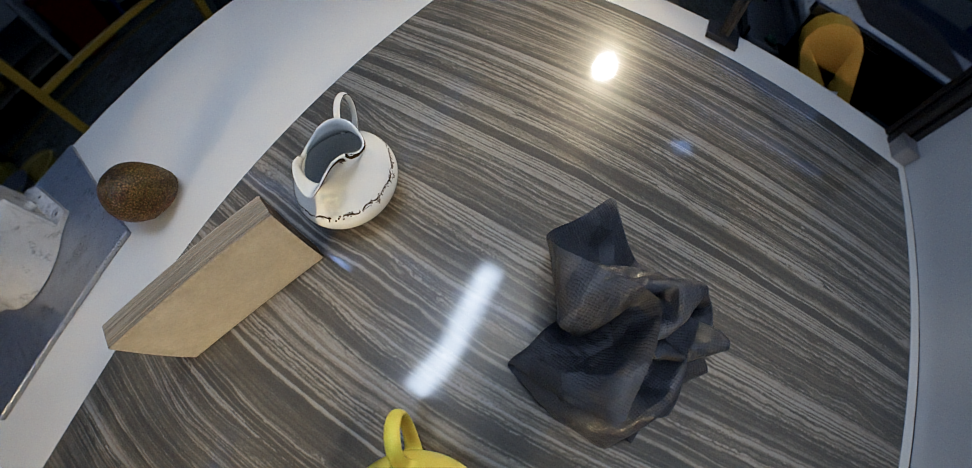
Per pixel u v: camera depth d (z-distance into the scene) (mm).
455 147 378
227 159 370
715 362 284
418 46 451
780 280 319
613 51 458
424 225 339
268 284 281
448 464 206
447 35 462
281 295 304
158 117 404
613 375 207
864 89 586
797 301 308
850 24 475
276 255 261
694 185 366
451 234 335
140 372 259
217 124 395
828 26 501
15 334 249
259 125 392
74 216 322
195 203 344
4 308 257
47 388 237
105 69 1588
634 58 454
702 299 252
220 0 1516
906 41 520
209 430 245
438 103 405
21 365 235
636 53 459
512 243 333
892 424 242
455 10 490
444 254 327
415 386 276
